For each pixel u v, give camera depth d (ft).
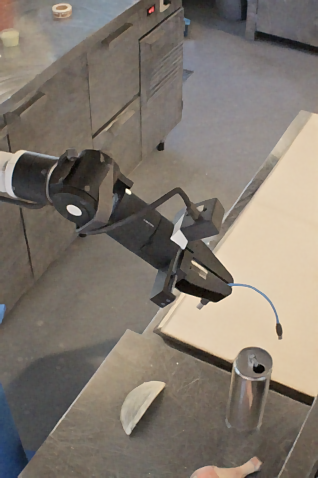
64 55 6.203
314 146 5.683
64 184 2.474
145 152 8.981
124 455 3.292
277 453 3.302
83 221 2.556
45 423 6.687
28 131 6.288
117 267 8.280
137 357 3.735
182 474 3.219
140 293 7.980
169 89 8.968
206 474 3.064
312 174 5.406
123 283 8.092
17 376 7.097
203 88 11.277
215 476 3.058
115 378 3.631
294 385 3.956
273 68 11.821
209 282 2.694
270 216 5.035
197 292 2.730
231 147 10.073
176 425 3.423
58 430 3.388
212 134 10.309
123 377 3.637
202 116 10.662
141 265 8.309
